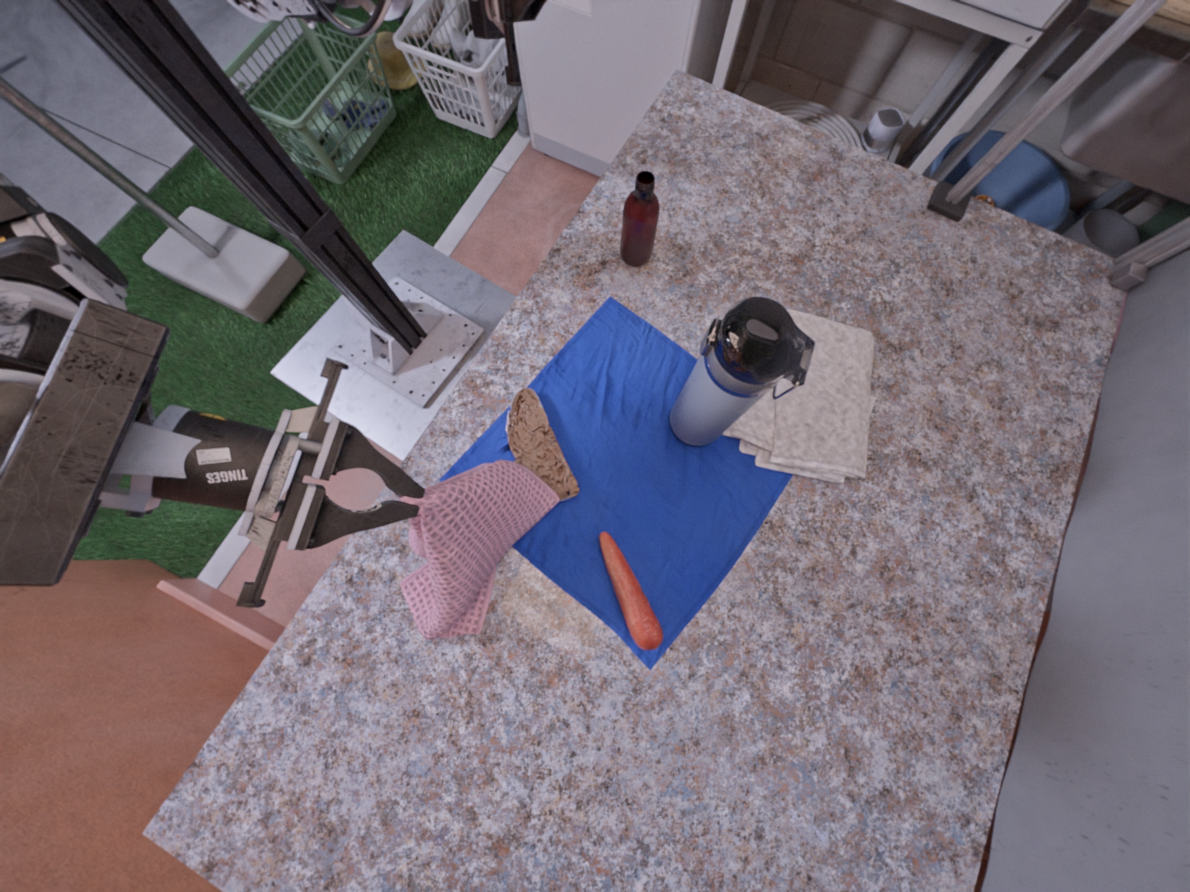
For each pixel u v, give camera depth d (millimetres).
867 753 493
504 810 468
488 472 413
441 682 498
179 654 886
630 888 453
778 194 694
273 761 473
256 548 1204
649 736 490
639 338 618
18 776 536
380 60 1445
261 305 1328
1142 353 590
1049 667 505
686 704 500
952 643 526
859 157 719
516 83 403
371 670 499
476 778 474
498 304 891
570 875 455
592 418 585
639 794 475
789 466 567
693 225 673
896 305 647
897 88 1392
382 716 487
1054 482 583
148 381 184
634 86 1192
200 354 1358
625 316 627
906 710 505
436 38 1502
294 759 474
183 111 378
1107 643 469
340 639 506
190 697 791
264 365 1347
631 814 470
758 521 556
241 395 1309
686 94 743
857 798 481
